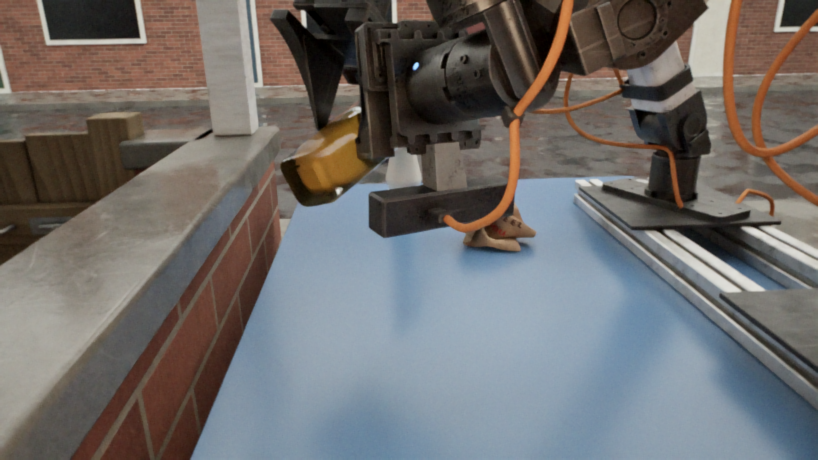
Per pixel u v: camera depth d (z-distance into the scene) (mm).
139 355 417
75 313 387
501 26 335
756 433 422
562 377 494
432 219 430
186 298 572
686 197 789
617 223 819
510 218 787
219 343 687
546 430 429
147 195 665
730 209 747
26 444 278
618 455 403
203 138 1015
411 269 720
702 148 756
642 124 779
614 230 813
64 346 347
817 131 405
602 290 654
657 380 487
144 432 456
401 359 525
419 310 615
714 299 588
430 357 527
